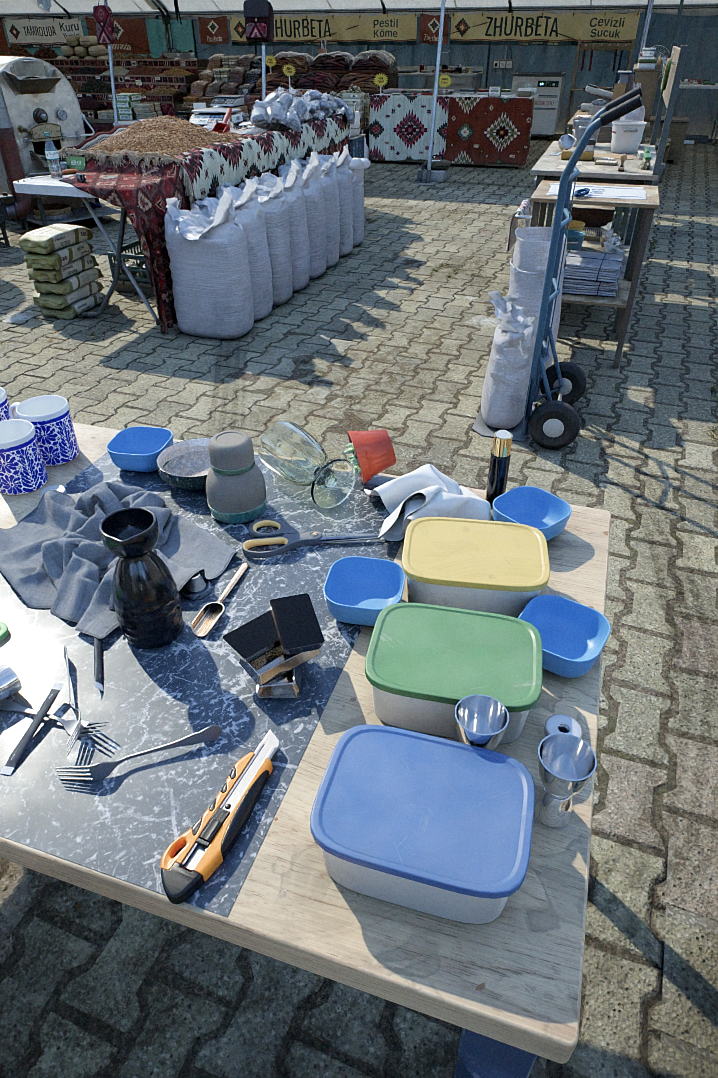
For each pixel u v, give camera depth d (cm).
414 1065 114.2
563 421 272.4
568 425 272.5
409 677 71.4
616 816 150.2
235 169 429.0
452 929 57.9
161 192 368.6
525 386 284.9
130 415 309.0
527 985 54.5
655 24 1018.0
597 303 334.8
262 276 394.3
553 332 315.0
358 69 944.1
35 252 392.1
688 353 365.7
